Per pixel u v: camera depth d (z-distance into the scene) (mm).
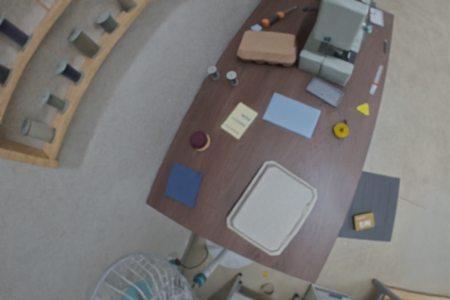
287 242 498
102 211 402
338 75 575
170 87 514
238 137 598
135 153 477
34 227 200
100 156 356
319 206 555
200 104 624
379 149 1335
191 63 555
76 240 320
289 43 582
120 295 540
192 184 574
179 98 580
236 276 1199
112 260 474
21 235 167
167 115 557
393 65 1472
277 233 478
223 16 576
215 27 571
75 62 216
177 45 456
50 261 237
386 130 1361
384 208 816
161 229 771
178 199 566
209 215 558
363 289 1147
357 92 618
